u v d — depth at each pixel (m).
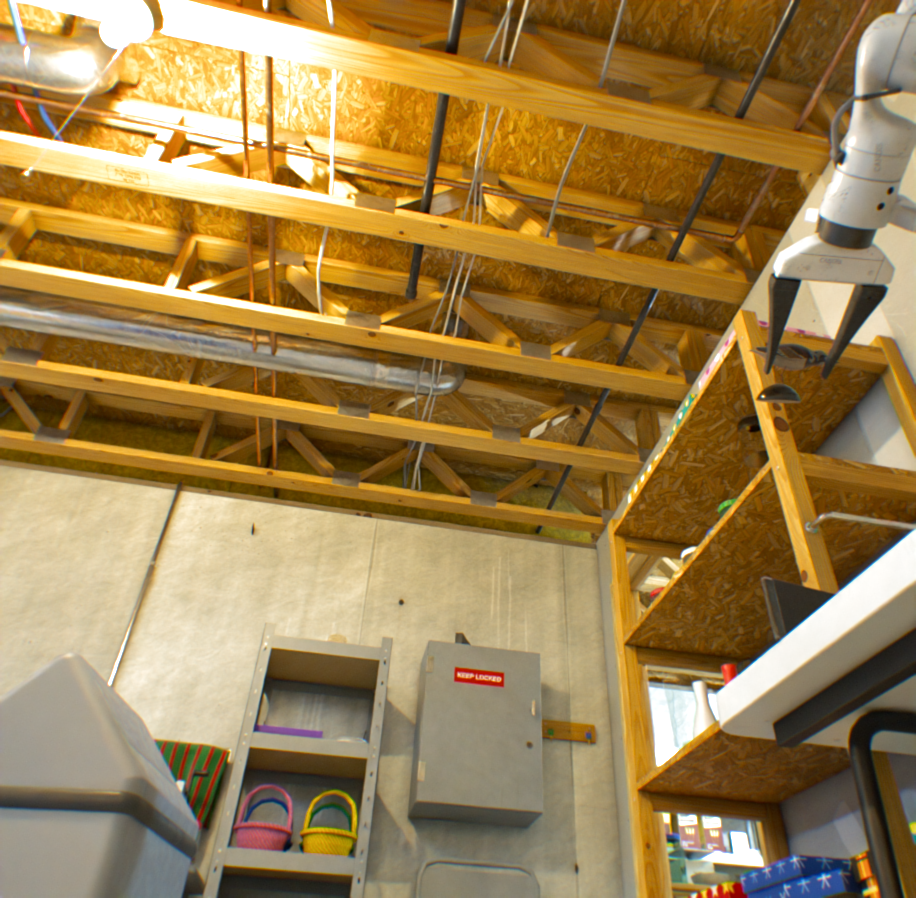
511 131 2.457
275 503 3.498
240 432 3.706
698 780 1.754
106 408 3.605
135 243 2.809
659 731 4.810
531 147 2.497
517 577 3.495
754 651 2.078
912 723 0.929
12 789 1.114
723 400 1.825
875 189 0.825
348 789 2.788
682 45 2.232
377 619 3.228
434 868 2.601
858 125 0.810
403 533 3.521
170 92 2.399
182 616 3.068
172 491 3.416
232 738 2.818
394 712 2.997
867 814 0.852
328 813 2.724
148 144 2.540
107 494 3.342
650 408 3.420
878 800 0.858
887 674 0.794
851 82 2.296
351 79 2.345
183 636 3.018
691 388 2.832
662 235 2.639
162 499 3.381
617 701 3.094
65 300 2.760
